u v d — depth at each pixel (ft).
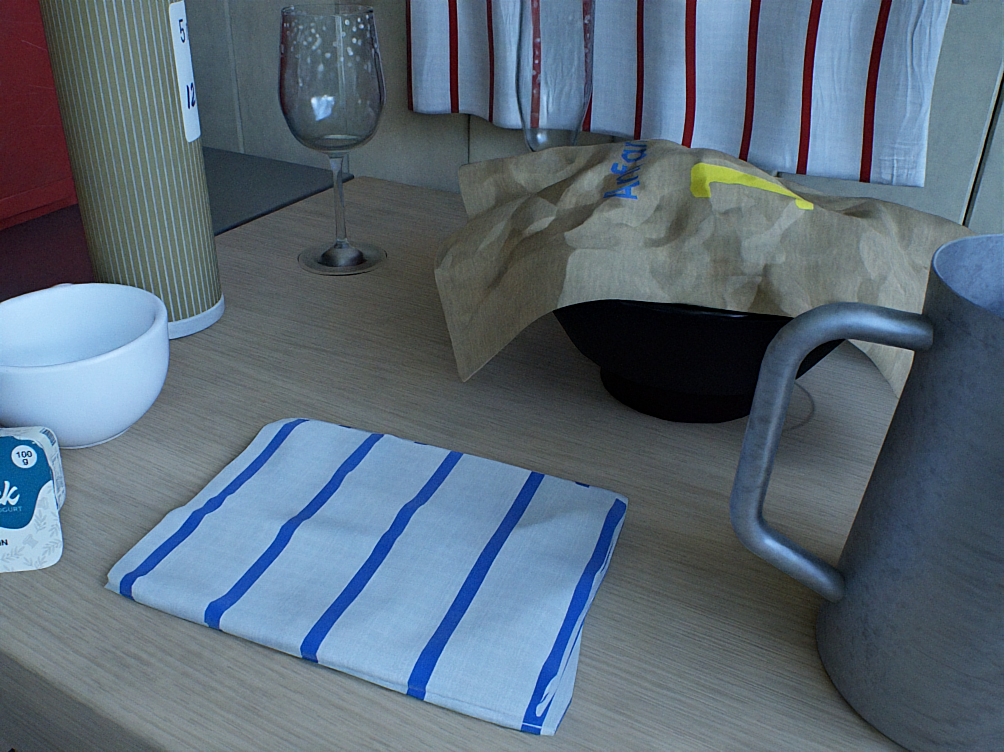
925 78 1.816
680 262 1.401
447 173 2.839
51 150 2.497
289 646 1.107
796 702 1.078
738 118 2.059
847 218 1.422
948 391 0.879
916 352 0.954
